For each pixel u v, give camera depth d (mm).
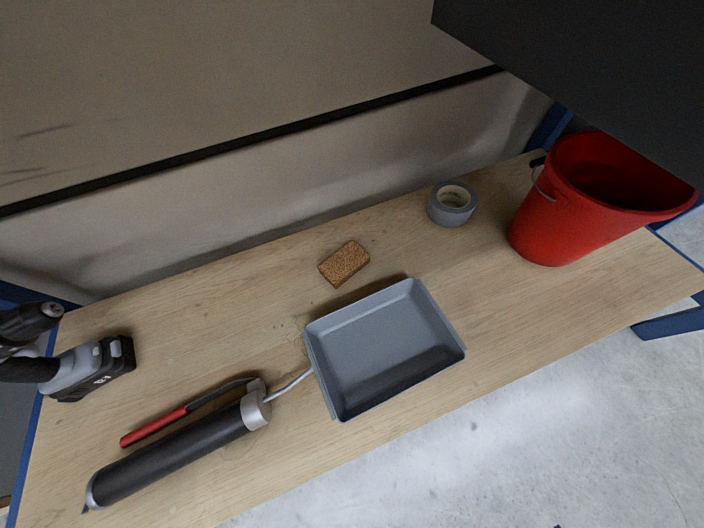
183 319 514
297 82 426
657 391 581
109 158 415
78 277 589
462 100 583
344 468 549
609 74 192
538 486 513
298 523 510
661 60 166
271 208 636
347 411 403
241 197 575
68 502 378
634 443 537
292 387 415
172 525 357
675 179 379
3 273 511
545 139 681
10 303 465
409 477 534
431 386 423
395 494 522
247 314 510
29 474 399
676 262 504
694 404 564
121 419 430
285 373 449
